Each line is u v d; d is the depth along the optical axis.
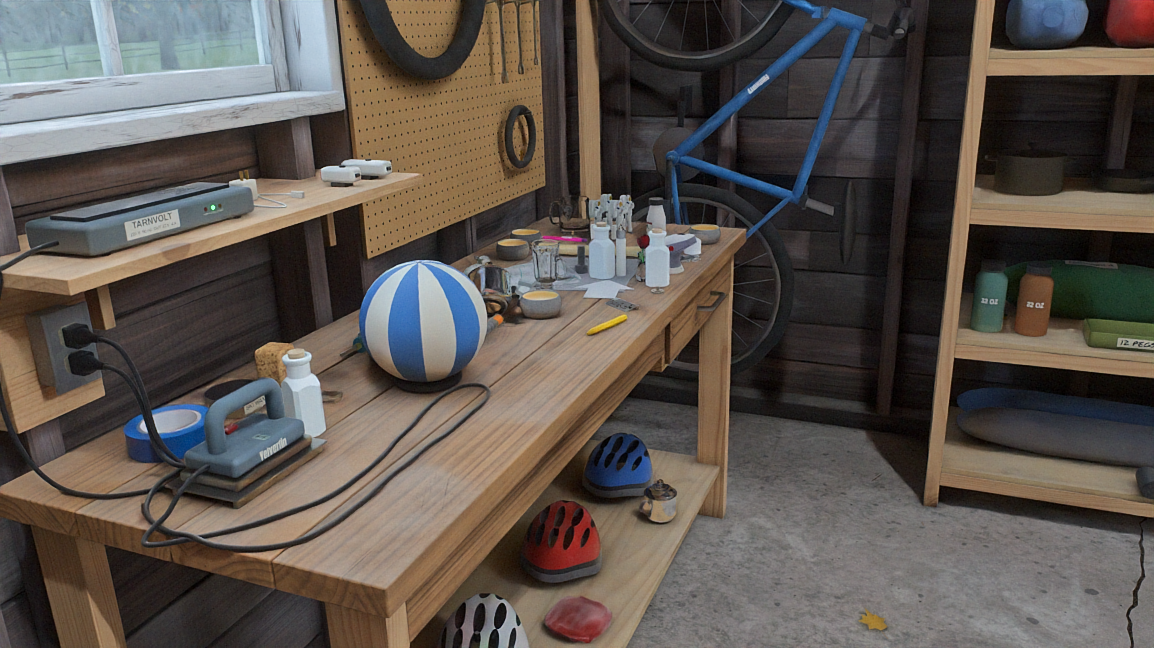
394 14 1.896
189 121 1.407
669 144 2.947
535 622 2.019
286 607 1.934
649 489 2.396
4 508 1.178
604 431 3.364
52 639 1.364
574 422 1.417
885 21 2.966
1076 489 2.605
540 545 2.131
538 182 2.647
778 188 2.803
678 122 2.929
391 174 1.730
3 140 1.133
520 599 2.102
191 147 1.570
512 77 2.427
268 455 1.170
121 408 1.487
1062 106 2.844
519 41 2.352
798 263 3.322
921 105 3.001
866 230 3.192
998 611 2.292
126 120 1.300
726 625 2.270
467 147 2.237
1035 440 2.765
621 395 1.710
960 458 2.788
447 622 1.856
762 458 3.123
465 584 2.164
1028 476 2.668
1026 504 2.784
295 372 1.278
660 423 3.417
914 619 2.272
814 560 2.530
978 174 2.898
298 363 1.271
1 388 1.104
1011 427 2.786
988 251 3.056
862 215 3.182
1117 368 2.461
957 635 2.209
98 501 1.144
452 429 1.306
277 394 1.225
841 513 2.764
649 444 3.251
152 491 1.141
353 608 0.977
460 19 2.146
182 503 1.133
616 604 2.074
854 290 3.272
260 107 1.548
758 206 3.314
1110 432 2.686
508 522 1.286
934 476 2.752
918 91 2.903
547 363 1.563
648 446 3.236
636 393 3.638
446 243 2.350
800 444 3.217
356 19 1.779
